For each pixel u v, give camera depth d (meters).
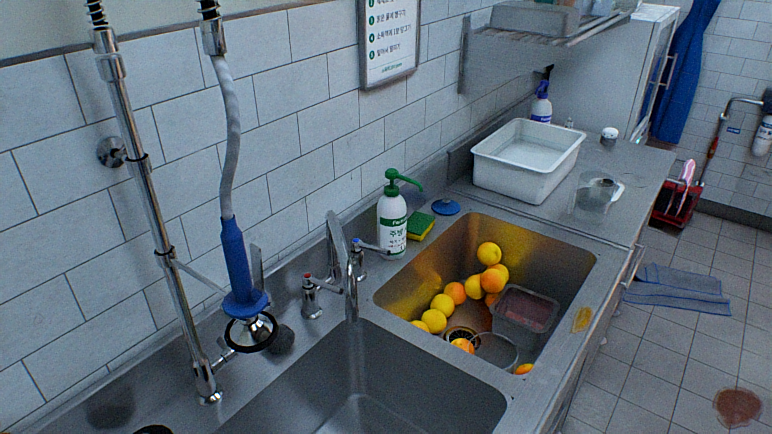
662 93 2.975
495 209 1.537
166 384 0.913
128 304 0.815
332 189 1.175
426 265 1.402
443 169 1.586
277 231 1.063
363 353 1.188
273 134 0.962
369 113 1.198
